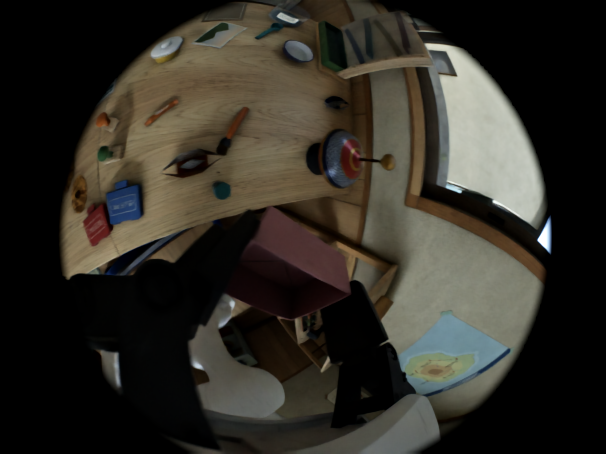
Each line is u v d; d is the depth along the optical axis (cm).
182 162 19.1
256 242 5.1
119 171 8.8
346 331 5.8
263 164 30.7
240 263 10.2
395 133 31.6
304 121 31.5
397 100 24.8
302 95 27.1
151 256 22.5
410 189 34.5
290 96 25.7
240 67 14.5
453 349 23.1
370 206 49.4
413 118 24.0
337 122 37.7
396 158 35.2
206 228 31.5
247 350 106.2
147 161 13.5
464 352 17.5
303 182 39.7
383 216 46.2
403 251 42.8
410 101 21.4
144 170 13.7
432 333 33.8
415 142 27.4
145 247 50.4
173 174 18.3
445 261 30.0
